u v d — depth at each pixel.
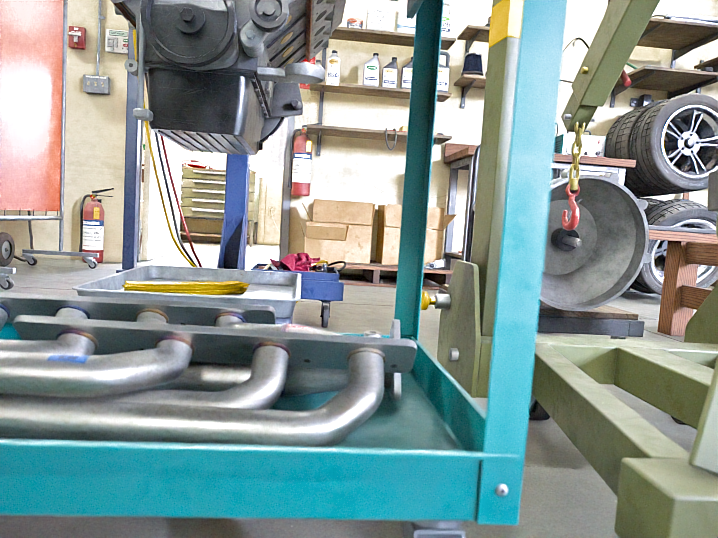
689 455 0.576
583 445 0.750
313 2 1.229
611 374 1.129
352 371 0.631
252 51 1.132
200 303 0.793
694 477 0.520
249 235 7.257
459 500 0.454
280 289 1.674
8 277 2.435
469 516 0.456
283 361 0.632
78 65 3.762
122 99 3.808
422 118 0.874
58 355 0.547
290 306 1.217
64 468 0.422
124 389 0.564
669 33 3.764
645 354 1.064
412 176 0.881
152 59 1.156
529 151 0.429
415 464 0.448
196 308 0.792
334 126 3.602
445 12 3.950
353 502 0.446
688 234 2.317
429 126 0.868
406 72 3.747
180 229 7.335
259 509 0.439
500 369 0.443
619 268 1.698
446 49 3.910
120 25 3.762
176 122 1.177
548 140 0.429
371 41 3.843
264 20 1.078
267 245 7.262
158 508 0.432
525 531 0.742
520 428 0.450
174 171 4.725
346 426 0.569
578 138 1.415
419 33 0.861
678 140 3.590
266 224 7.430
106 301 0.782
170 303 0.789
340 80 3.929
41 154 3.066
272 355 0.628
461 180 4.075
